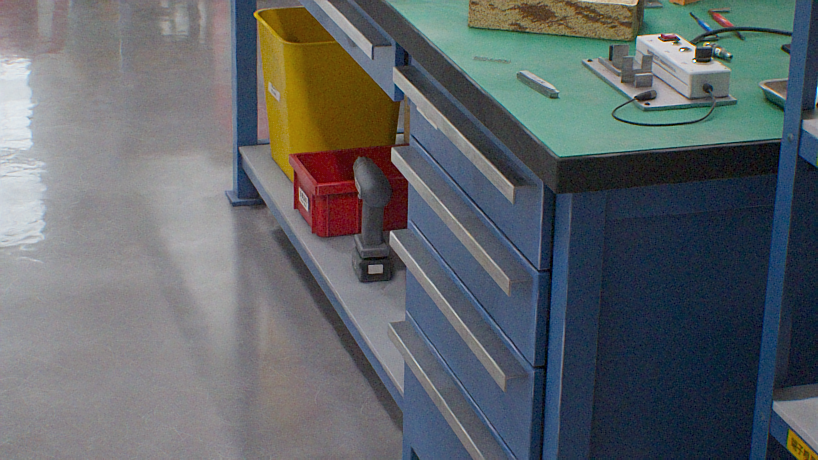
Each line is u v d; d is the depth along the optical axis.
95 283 4.010
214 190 4.530
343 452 3.355
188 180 4.588
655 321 2.588
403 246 2.990
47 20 5.841
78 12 5.932
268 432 3.417
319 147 4.135
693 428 2.672
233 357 3.697
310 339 3.780
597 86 2.627
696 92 2.560
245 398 3.538
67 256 4.140
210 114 5.048
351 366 3.672
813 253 2.625
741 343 2.644
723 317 2.619
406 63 3.091
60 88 5.224
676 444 2.673
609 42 2.828
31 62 5.439
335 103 4.102
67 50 5.555
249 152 4.366
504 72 2.678
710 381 2.651
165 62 5.468
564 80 2.649
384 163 4.076
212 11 5.977
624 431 2.639
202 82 5.303
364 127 4.150
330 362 3.686
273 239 4.256
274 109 4.217
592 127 2.465
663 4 3.033
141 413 3.474
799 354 2.680
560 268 2.481
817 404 2.461
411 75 2.910
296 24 4.291
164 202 4.450
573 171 2.370
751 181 2.506
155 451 3.343
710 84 2.562
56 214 4.365
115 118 5.001
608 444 2.639
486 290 2.722
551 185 2.386
